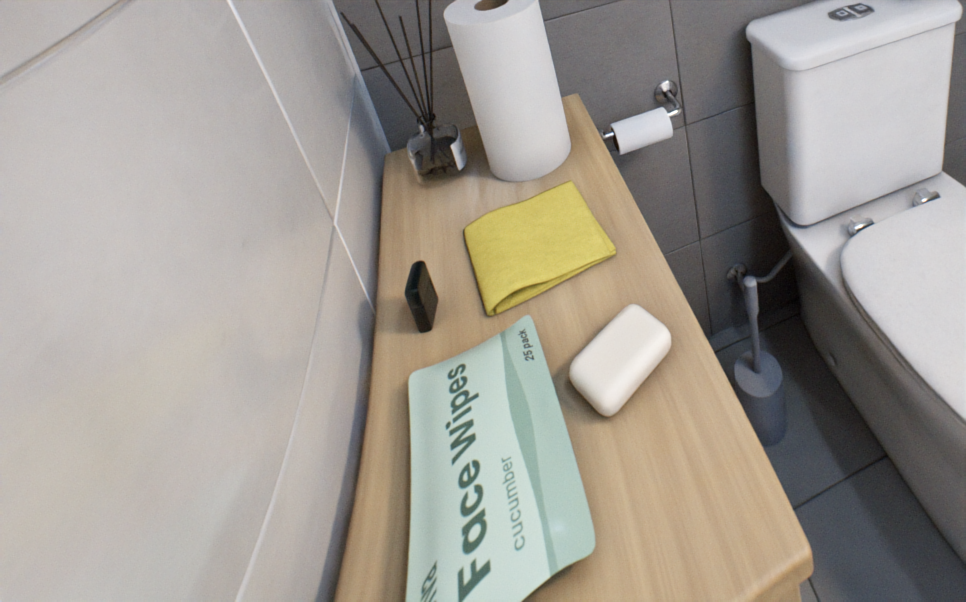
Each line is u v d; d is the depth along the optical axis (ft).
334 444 1.686
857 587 3.569
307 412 1.560
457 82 3.253
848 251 3.500
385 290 2.160
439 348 1.925
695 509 1.475
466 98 3.306
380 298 2.133
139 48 1.243
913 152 3.912
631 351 1.720
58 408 0.949
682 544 1.431
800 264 4.046
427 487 1.537
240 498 1.281
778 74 3.465
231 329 1.302
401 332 1.999
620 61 3.567
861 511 3.785
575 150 2.706
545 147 2.538
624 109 3.705
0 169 0.926
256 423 1.343
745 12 3.760
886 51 3.497
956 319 3.066
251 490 1.314
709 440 1.587
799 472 3.951
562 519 1.432
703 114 3.943
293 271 1.643
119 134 1.120
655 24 3.559
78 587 0.991
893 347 3.079
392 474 1.647
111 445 1.016
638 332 1.768
